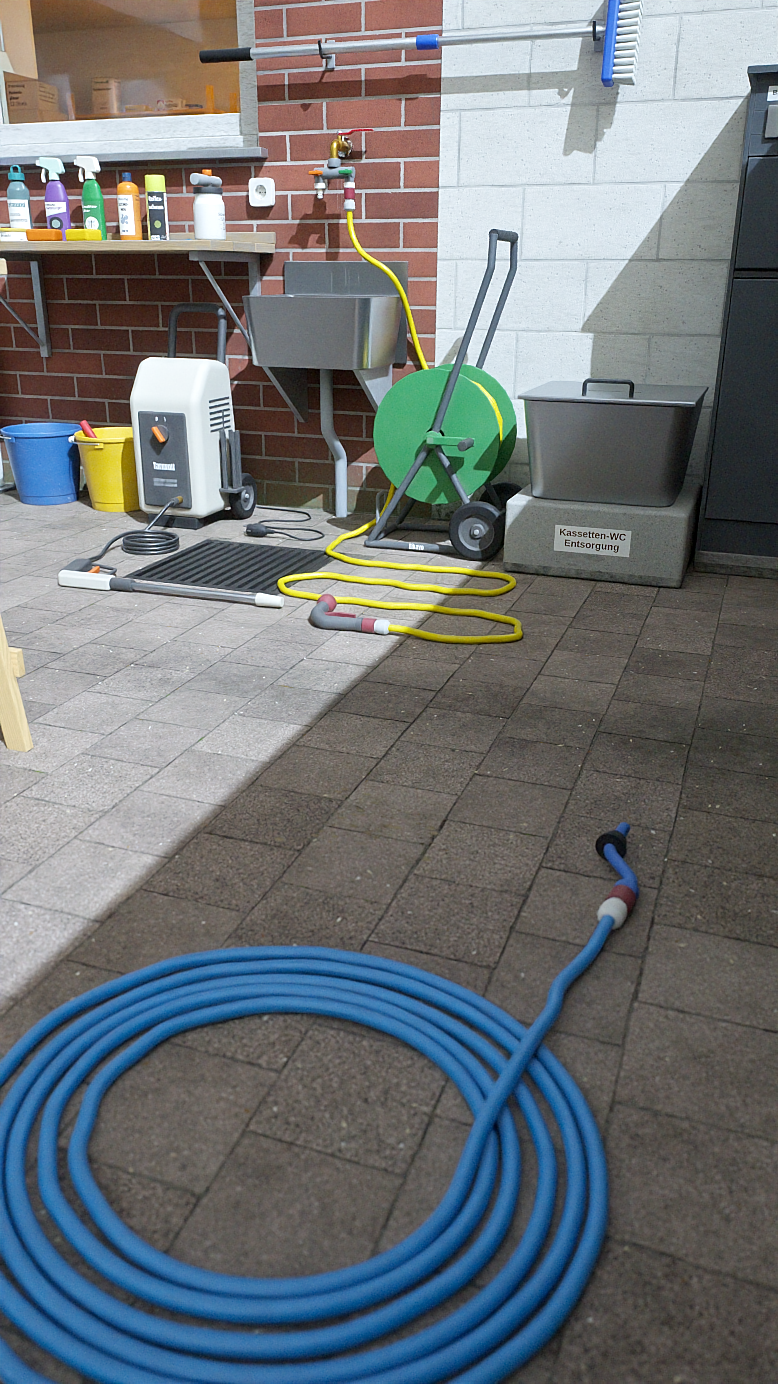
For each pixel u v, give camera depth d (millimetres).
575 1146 952
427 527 3281
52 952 1249
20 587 2694
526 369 3186
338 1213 904
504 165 3005
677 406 2578
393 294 3232
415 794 1633
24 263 3653
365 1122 1001
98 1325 789
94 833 1515
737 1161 959
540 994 1181
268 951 1227
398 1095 1034
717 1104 1025
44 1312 807
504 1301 820
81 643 2289
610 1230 889
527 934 1290
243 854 1462
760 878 1411
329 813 1574
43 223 3574
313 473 3553
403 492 3009
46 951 1251
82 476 3882
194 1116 1007
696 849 1481
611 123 2874
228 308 3229
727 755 1773
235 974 1197
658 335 3023
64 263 3599
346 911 1332
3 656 1679
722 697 2016
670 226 2913
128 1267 835
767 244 2518
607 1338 799
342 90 3086
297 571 2849
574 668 2161
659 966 1230
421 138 3057
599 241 2989
